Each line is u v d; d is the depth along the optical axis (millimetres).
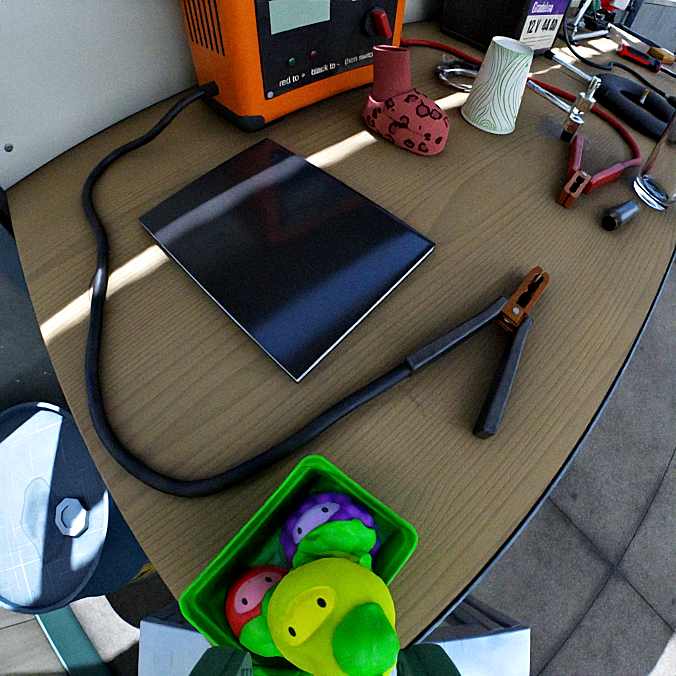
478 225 333
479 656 271
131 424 234
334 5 306
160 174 359
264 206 321
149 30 351
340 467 228
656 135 454
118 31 325
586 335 279
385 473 226
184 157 373
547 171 385
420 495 220
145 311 278
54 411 550
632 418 1130
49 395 693
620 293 302
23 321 531
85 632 757
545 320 285
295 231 307
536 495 218
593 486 1018
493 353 269
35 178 366
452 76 493
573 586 865
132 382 249
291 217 315
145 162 370
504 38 350
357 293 279
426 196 348
